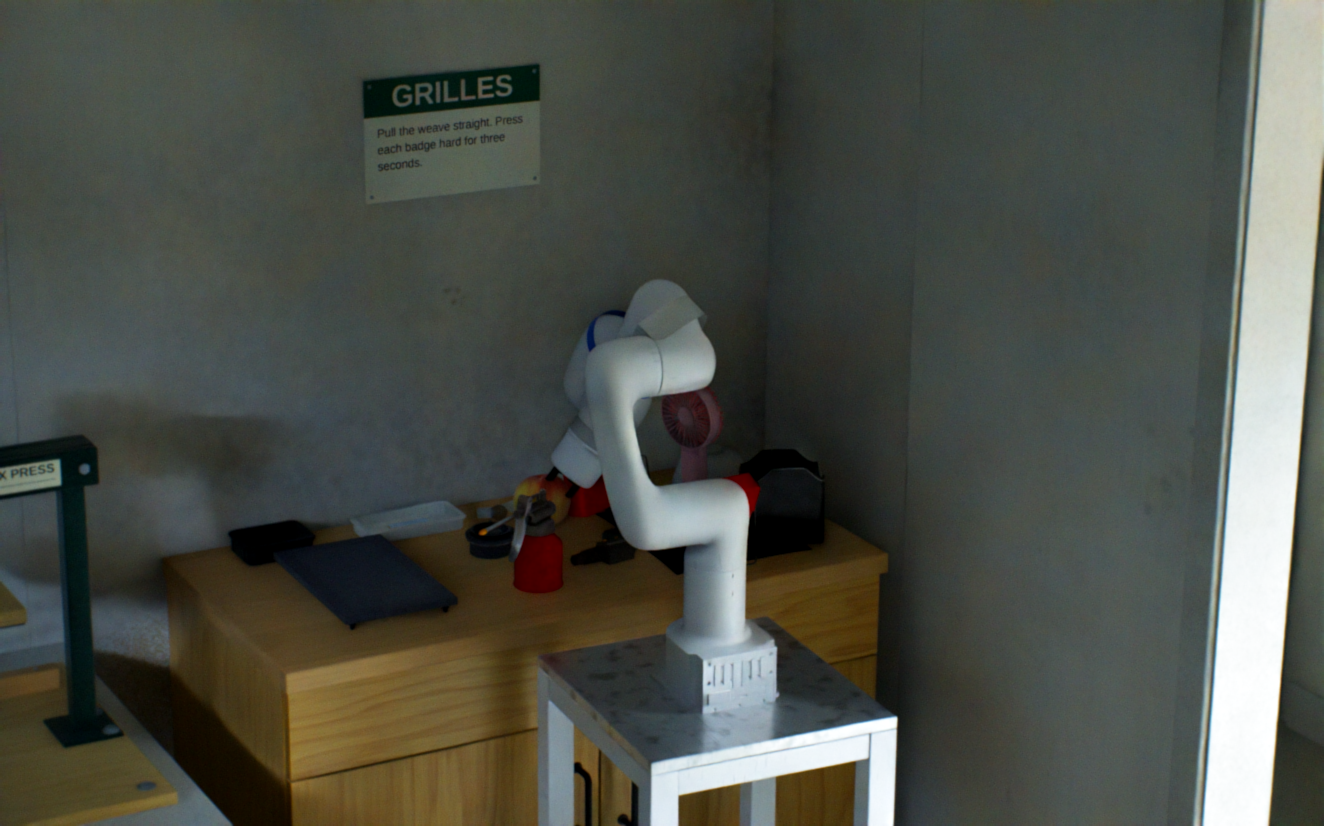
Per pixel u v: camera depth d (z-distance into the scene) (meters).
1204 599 3.595
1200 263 3.530
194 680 4.033
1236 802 3.698
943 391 4.073
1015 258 3.873
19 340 3.878
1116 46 3.615
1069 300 3.779
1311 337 5.475
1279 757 5.548
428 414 4.225
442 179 4.124
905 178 4.081
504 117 4.147
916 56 4.013
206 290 3.994
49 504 3.965
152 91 3.875
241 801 3.926
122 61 3.842
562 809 3.857
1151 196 3.596
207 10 3.882
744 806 4.013
